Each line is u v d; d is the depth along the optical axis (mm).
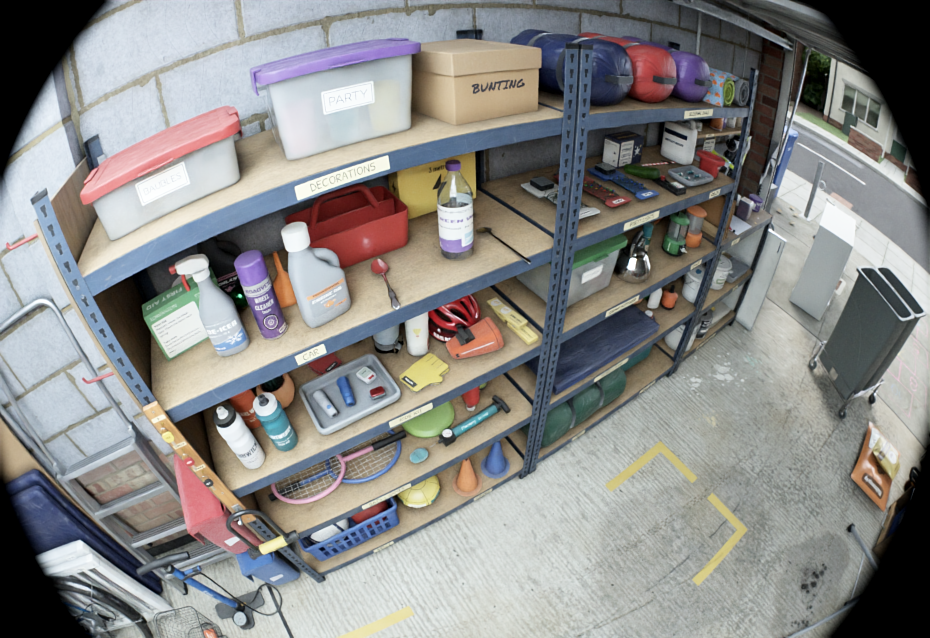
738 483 1836
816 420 2031
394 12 937
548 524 1814
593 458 2053
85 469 995
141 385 698
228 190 679
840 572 1278
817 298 2641
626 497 1877
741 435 2049
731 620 1309
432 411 1644
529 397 1712
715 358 2487
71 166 615
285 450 1107
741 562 1515
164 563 1028
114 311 730
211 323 811
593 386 2017
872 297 1666
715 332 2533
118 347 627
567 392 1717
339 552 1619
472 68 770
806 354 2445
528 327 1444
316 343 906
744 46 1740
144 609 1262
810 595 1257
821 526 1522
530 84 872
